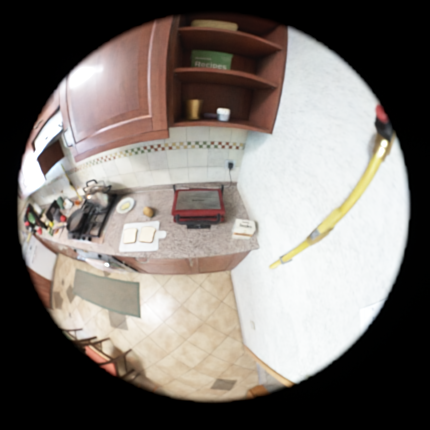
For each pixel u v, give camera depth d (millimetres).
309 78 138
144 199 877
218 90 466
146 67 163
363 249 109
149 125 344
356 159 124
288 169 407
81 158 323
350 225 161
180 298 1080
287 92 269
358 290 80
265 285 574
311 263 288
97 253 563
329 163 216
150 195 912
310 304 233
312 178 294
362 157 104
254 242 695
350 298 93
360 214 131
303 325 213
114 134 321
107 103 210
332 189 221
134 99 247
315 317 182
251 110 557
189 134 674
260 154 607
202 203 728
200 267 979
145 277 1185
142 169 797
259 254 681
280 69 208
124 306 841
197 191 800
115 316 696
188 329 820
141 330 685
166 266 858
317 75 101
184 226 743
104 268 655
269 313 469
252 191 761
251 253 799
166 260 727
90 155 338
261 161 608
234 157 848
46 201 561
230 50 229
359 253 119
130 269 877
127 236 621
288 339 241
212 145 756
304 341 154
